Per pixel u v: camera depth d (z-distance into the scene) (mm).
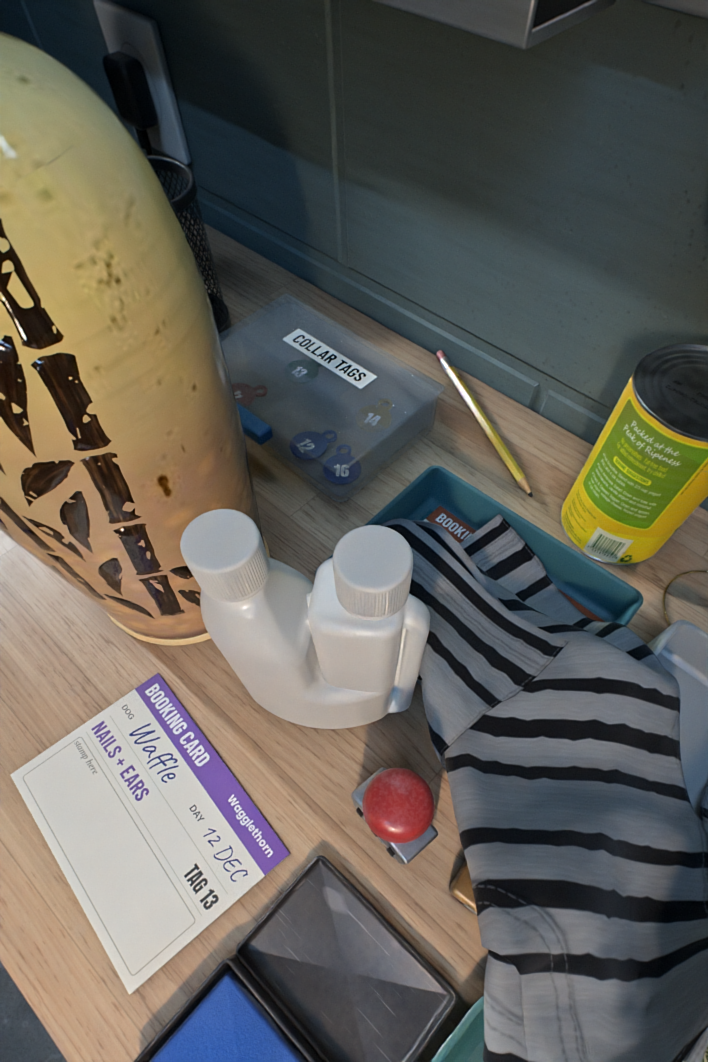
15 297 121
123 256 133
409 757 267
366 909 233
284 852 245
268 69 345
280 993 219
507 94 264
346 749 269
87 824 250
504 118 272
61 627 300
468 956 228
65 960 227
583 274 298
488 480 351
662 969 180
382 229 370
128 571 214
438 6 202
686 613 305
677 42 212
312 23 305
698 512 339
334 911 233
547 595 296
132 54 406
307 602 180
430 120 298
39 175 116
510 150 280
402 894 239
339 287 438
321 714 244
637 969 182
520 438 368
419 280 378
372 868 244
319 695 224
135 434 161
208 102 398
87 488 168
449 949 230
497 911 167
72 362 136
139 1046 214
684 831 221
